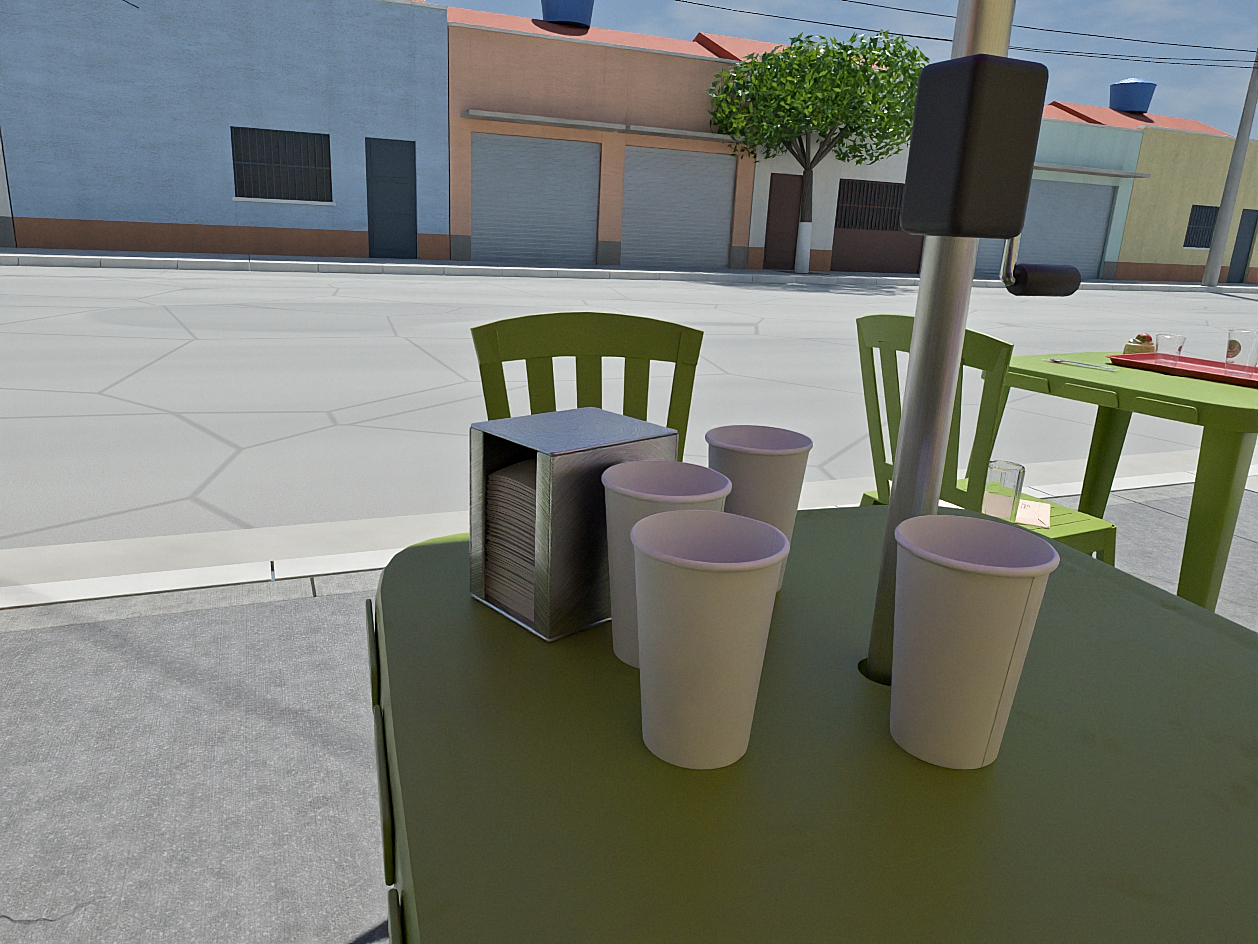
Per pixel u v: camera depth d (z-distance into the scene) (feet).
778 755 1.682
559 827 1.453
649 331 4.849
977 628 1.560
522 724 1.742
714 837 1.447
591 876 1.348
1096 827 1.520
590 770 1.607
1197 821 1.549
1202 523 6.044
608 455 2.062
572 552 2.056
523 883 1.327
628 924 1.259
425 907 1.273
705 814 1.503
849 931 1.266
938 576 1.566
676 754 1.624
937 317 1.767
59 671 6.247
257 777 5.201
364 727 5.757
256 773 5.237
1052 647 2.189
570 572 2.067
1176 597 2.543
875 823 1.502
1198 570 6.084
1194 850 1.474
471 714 1.768
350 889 4.382
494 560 2.251
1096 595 2.529
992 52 1.625
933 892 1.350
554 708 1.805
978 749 1.652
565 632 2.103
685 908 1.294
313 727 5.729
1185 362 7.729
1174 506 11.627
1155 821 1.544
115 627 6.926
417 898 1.291
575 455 1.990
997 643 1.570
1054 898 1.350
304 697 6.073
